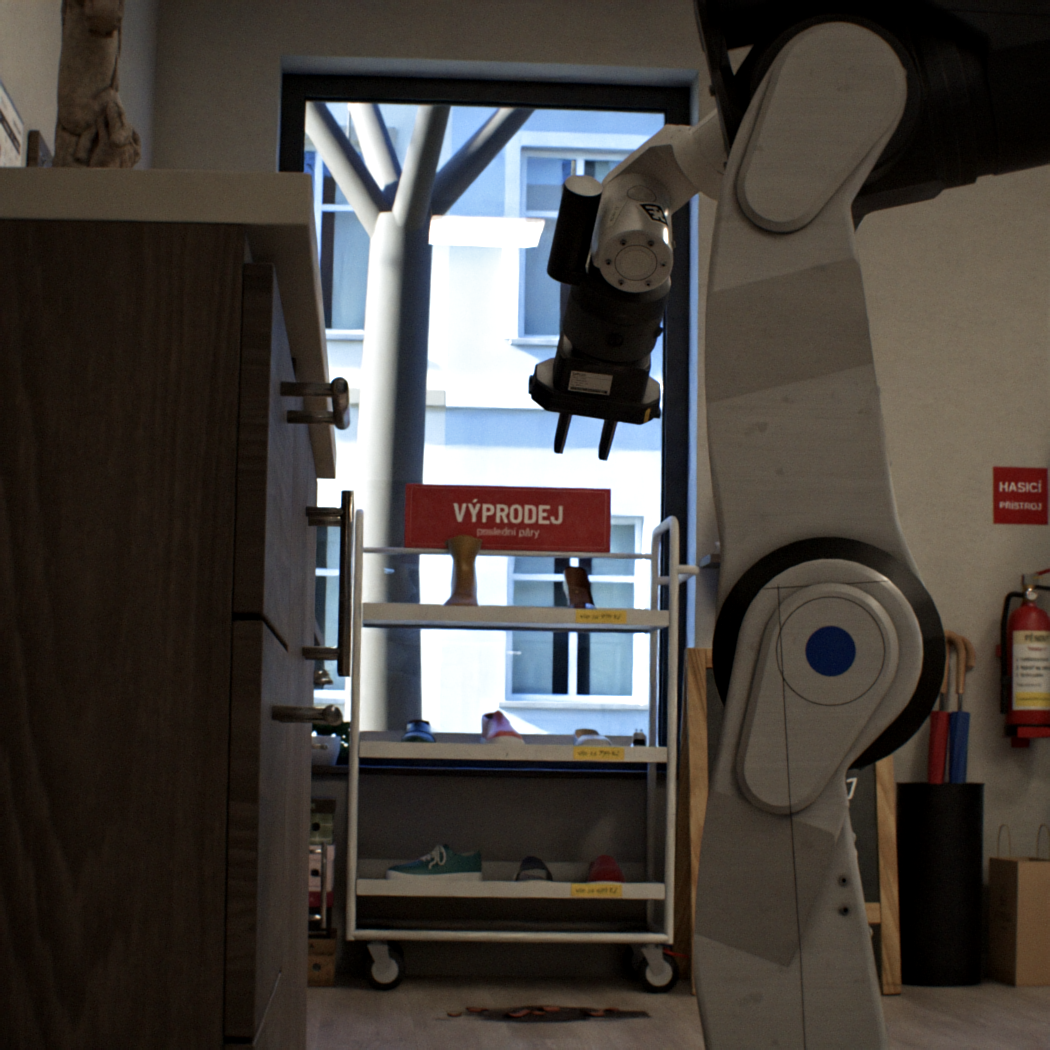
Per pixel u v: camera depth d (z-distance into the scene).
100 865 1.309
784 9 1.590
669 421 6.196
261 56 6.045
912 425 6.065
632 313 2.092
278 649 1.567
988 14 1.452
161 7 6.040
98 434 1.332
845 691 1.384
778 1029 1.417
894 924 5.495
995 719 6.005
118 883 1.308
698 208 6.083
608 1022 4.872
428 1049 4.378
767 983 1.420
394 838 5.874
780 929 1.413
